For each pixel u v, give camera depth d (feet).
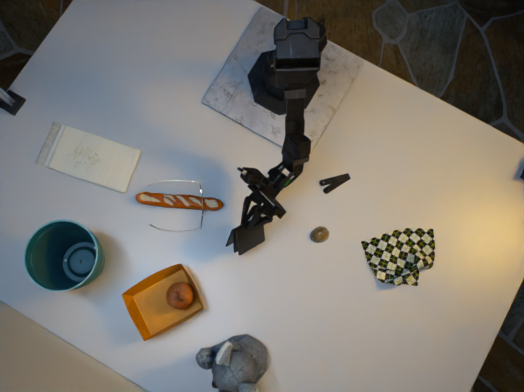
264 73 4.517
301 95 3.608
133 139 4.694
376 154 4.710
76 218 4.541
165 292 4.427
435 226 4.588
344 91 4.787
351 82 4.806
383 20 8.179
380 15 8.194
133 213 4.559
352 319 4.413
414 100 4.820
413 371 4.339
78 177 4.588
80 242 4.486
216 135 4.717
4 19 8.061
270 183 4.033
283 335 4.376
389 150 4.720
